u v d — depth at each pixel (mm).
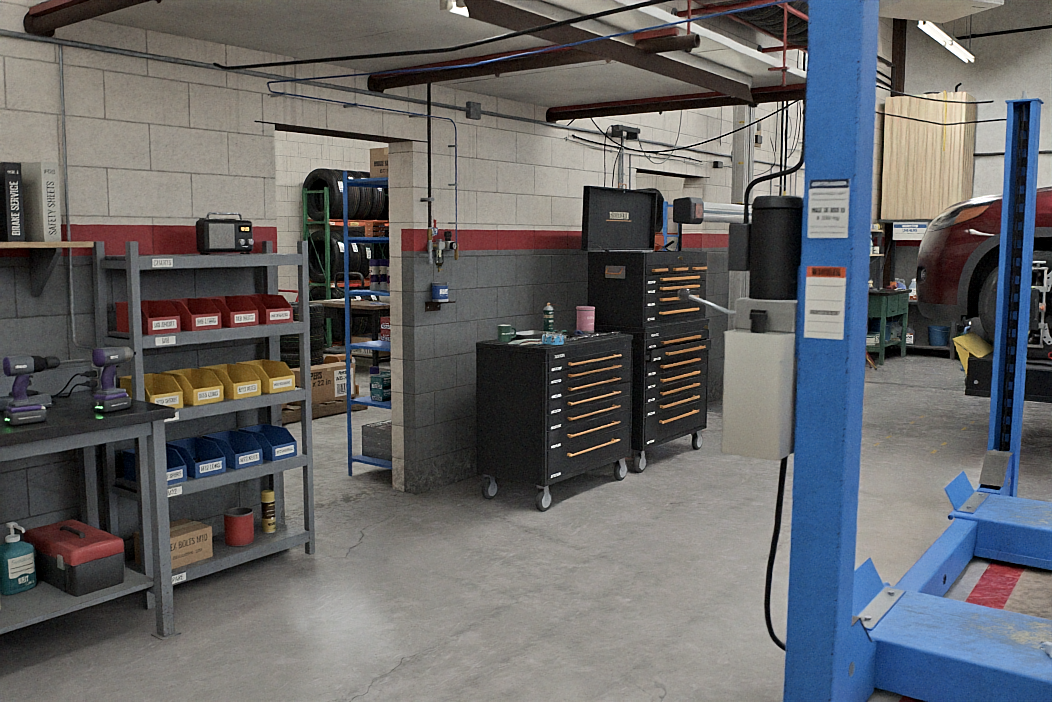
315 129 4737
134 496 3791
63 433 3109
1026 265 4962
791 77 5065
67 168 3717
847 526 2629
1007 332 5144
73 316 3757
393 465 5636
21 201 3352
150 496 3473
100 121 3813
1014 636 3068
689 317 6448
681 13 7593
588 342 5375
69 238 3722
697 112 8111
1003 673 2833
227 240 4094
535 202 6291
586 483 5813
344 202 5777
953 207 6521
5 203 3314
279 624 3656
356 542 4661
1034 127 4877
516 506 5307
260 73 4405
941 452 6666
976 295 6568
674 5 7649
